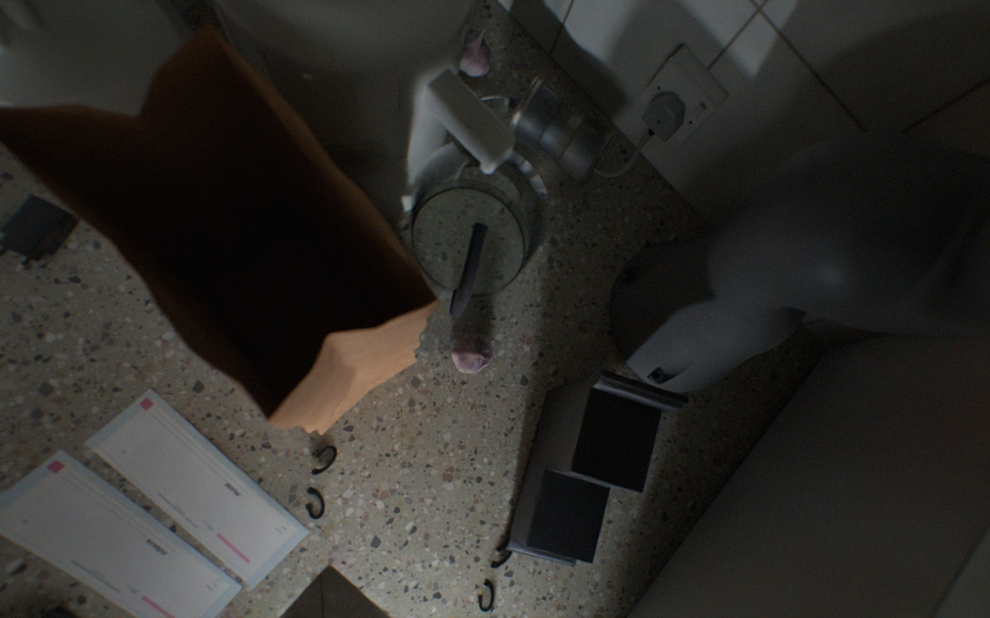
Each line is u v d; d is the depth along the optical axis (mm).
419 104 533
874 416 691
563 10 778
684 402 604
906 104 569
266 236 733
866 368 783
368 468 741
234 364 483
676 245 788
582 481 688
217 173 530
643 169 885
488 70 837
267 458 713
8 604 641
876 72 565
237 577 692
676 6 657
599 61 803
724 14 625
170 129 439
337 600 1546
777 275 515
